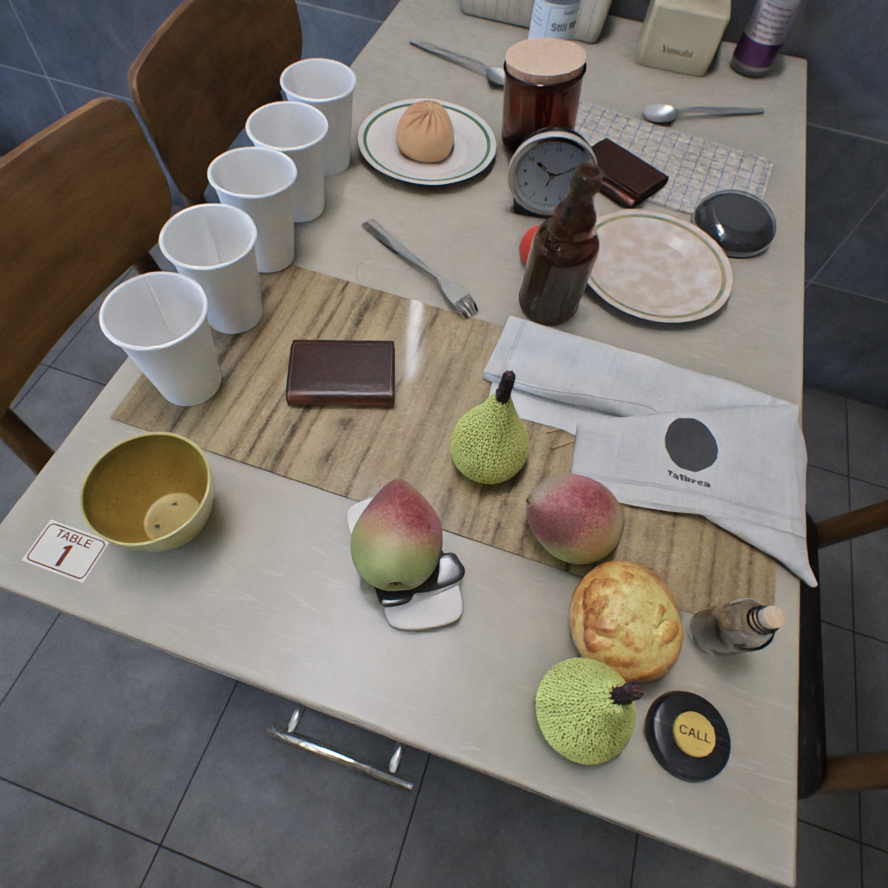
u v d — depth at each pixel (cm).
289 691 46.4
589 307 68.6
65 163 71.7
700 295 69.0
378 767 50.0
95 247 79.1
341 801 106.0
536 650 49.0
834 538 86.5
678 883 102.8
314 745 50.5
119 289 51.7
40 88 159.4
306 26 122.7
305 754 109.4
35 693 111.8
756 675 49.0
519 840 104.6
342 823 104.4
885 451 150.4
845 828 108.4
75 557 50.6
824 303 137.0
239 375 60.7
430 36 96.4
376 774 49.7
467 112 83.5
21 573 49.8
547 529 47.9
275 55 104.6
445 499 55.1
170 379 53.7
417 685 47.2
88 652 116.0
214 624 48.6
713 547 54.2
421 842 103.7
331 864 101.4
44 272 73.7
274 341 63.2
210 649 47.6
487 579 51.8
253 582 50.5
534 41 74.8
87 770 106.2
